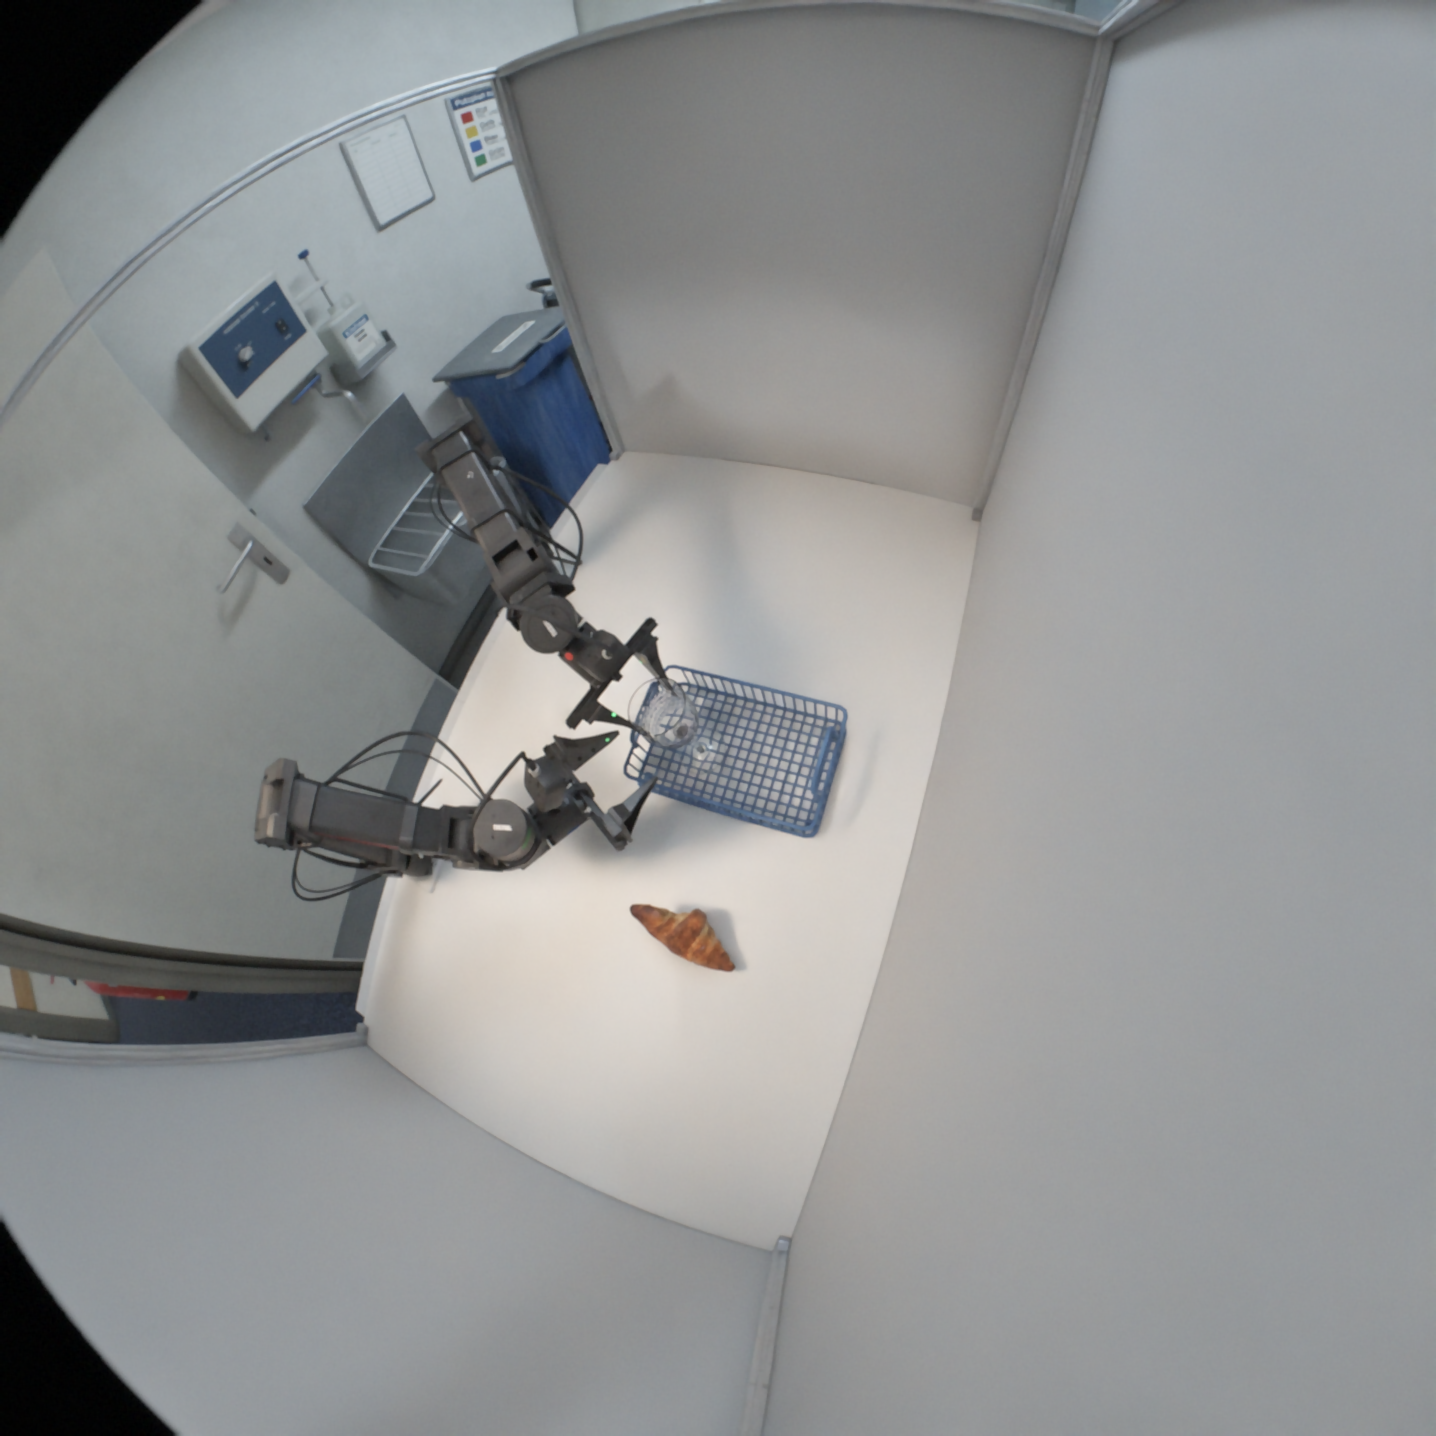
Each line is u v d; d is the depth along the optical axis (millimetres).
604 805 760
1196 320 132
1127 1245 64
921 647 861
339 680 1027
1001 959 230
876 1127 344
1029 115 291
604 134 366
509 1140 553
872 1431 80
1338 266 52
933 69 262
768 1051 637
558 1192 490
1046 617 321
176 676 517
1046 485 394
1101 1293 60
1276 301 80
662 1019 649
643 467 1024
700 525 956
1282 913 72
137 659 407
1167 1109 79
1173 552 153
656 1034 640
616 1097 600
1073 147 306
